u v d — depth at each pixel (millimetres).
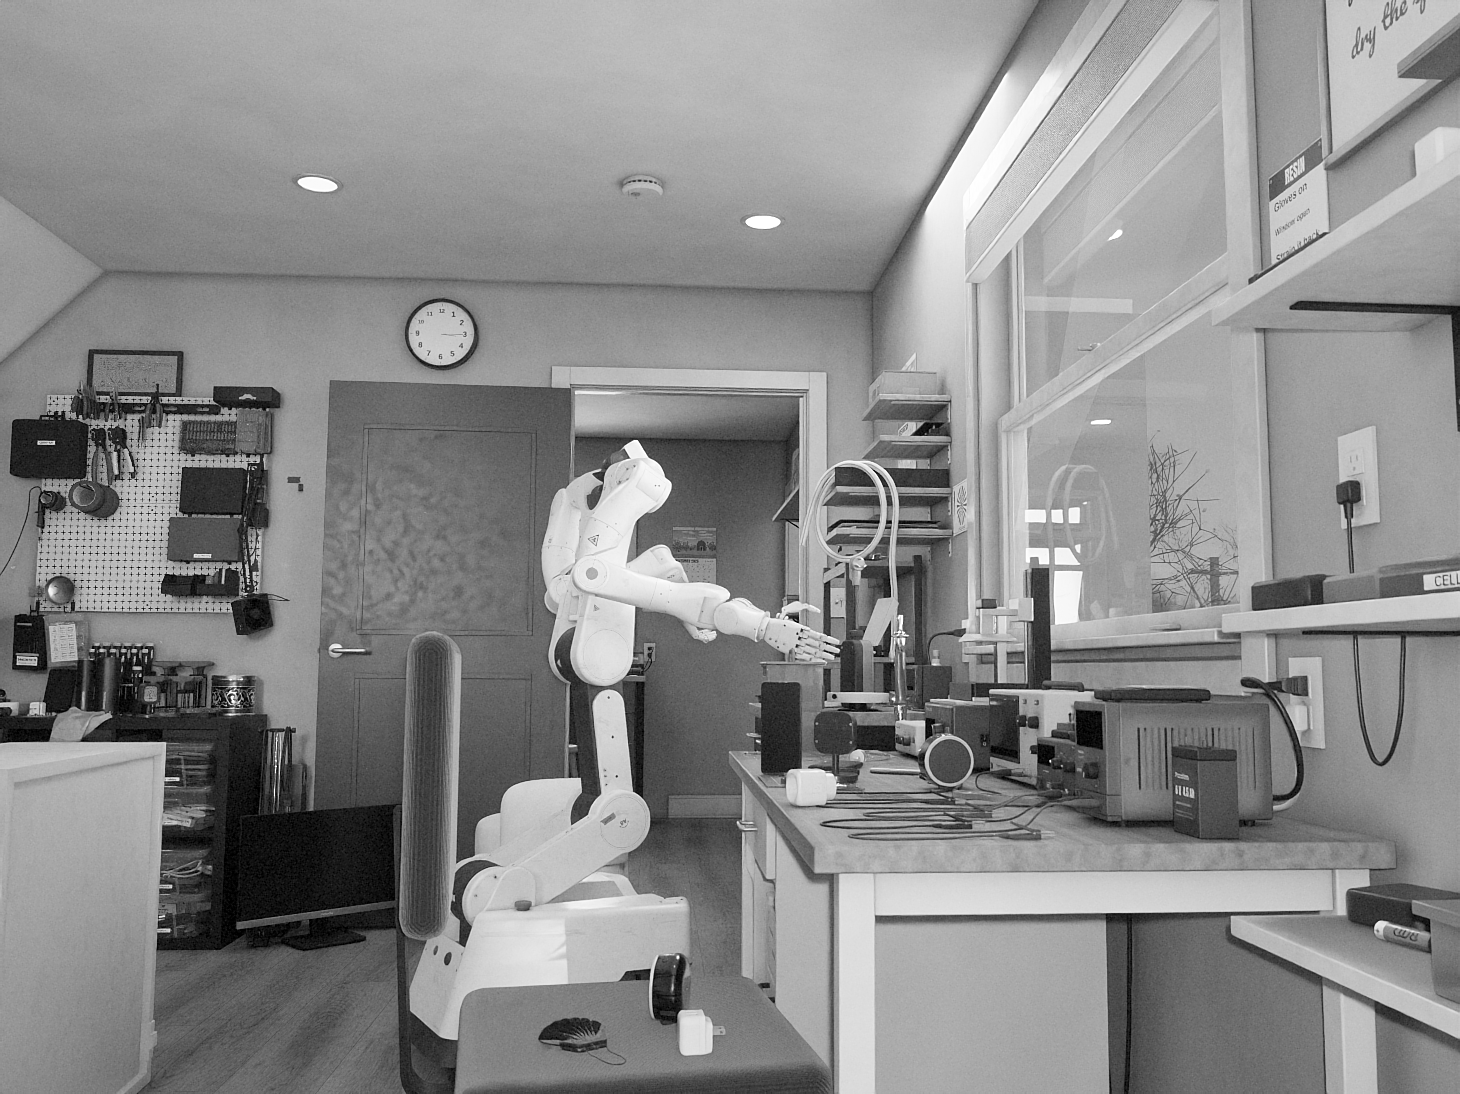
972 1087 1958
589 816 2961
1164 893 1334
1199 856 1313
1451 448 1269
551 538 3246
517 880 2808
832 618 4634
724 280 4634
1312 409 1542
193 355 4554
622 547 3095
